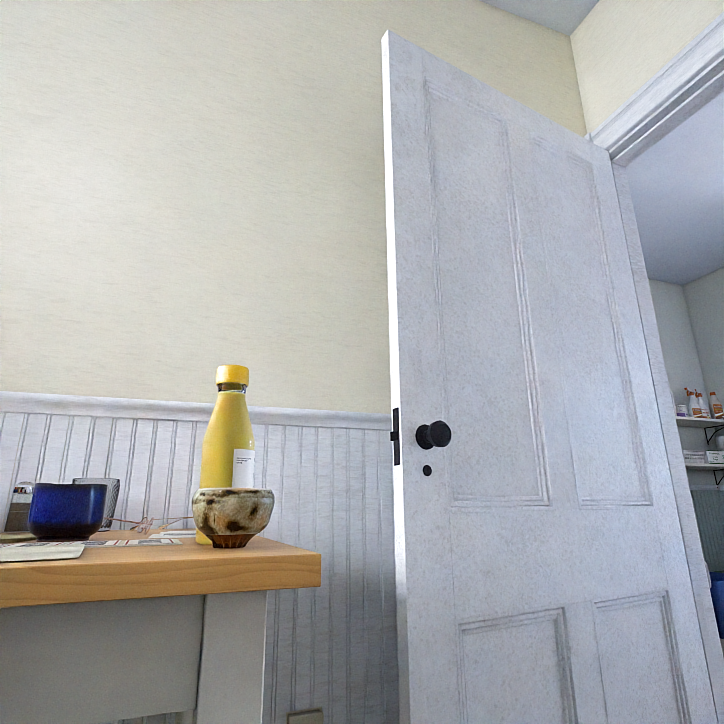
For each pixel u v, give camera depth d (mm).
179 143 1305
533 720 1007
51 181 1160
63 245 1129
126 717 350
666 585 1320
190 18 1430
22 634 343
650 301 1727
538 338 1318
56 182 1163
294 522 1130
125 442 1054
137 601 372
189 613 381
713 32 1458
